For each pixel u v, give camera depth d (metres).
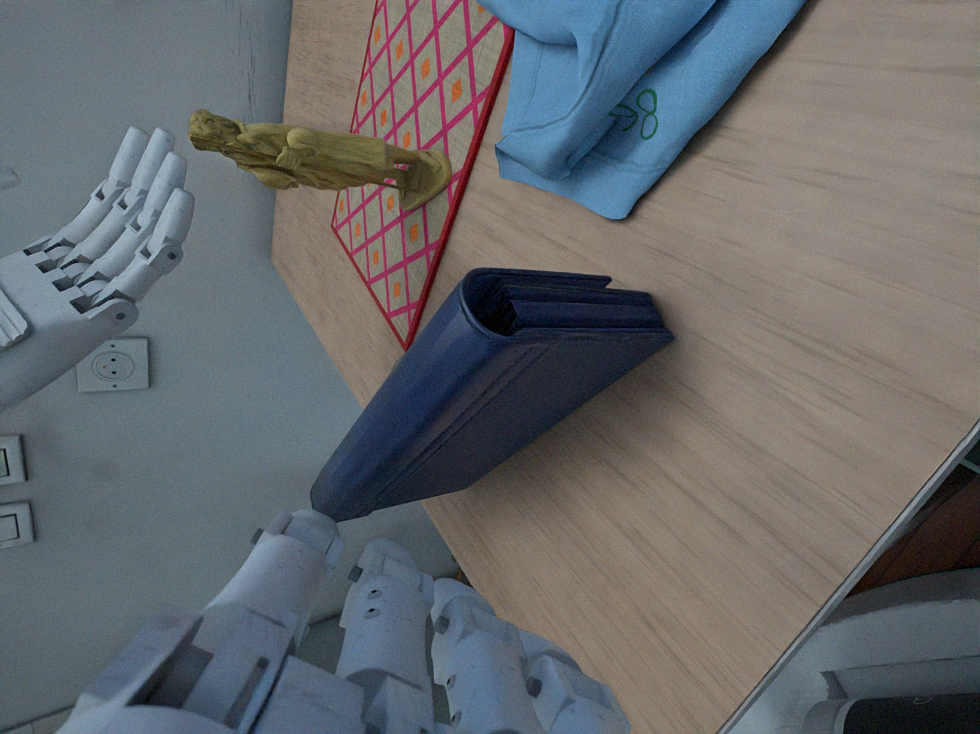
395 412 0.192
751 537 0.187
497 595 0.320
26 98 0.559
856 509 0.160
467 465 0.277
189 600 1.001
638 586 0.230
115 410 0.761
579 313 0.179
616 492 0.238
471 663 0.084
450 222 0.343
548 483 0.277
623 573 0.237
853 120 0.156
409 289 0.394
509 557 0.308
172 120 0.638
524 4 0.248
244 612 0.062
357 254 0.477
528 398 0.208
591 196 0.239
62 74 0.566
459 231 0.340
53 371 0.233
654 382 0.219
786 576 0.177
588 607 0.256
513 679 0.082
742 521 0.190
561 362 0.183
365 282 0.464
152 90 0.614
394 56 0.400
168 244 0.247
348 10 0.483
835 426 0.164
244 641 0.057
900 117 0.147
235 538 0.993
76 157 0.604
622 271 0.231
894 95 0.148
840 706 0.484
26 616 0.833
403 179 0.376
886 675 0.526
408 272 0.394
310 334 0.878
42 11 0.536
